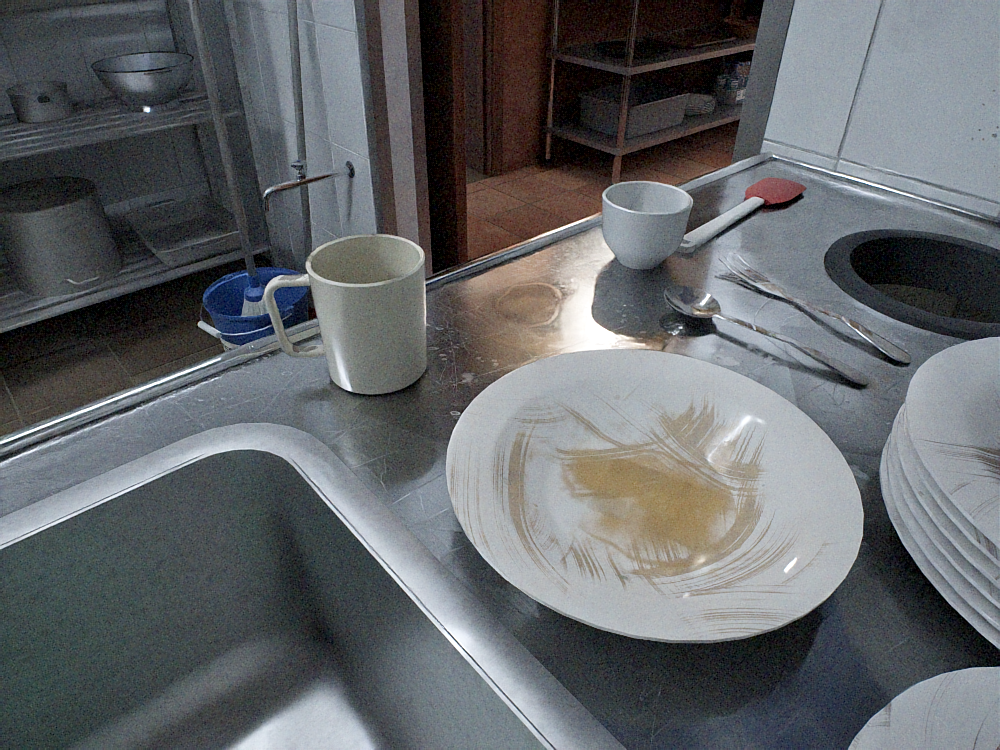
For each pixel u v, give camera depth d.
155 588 0.459
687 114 3.645
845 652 0.331
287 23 1.843
